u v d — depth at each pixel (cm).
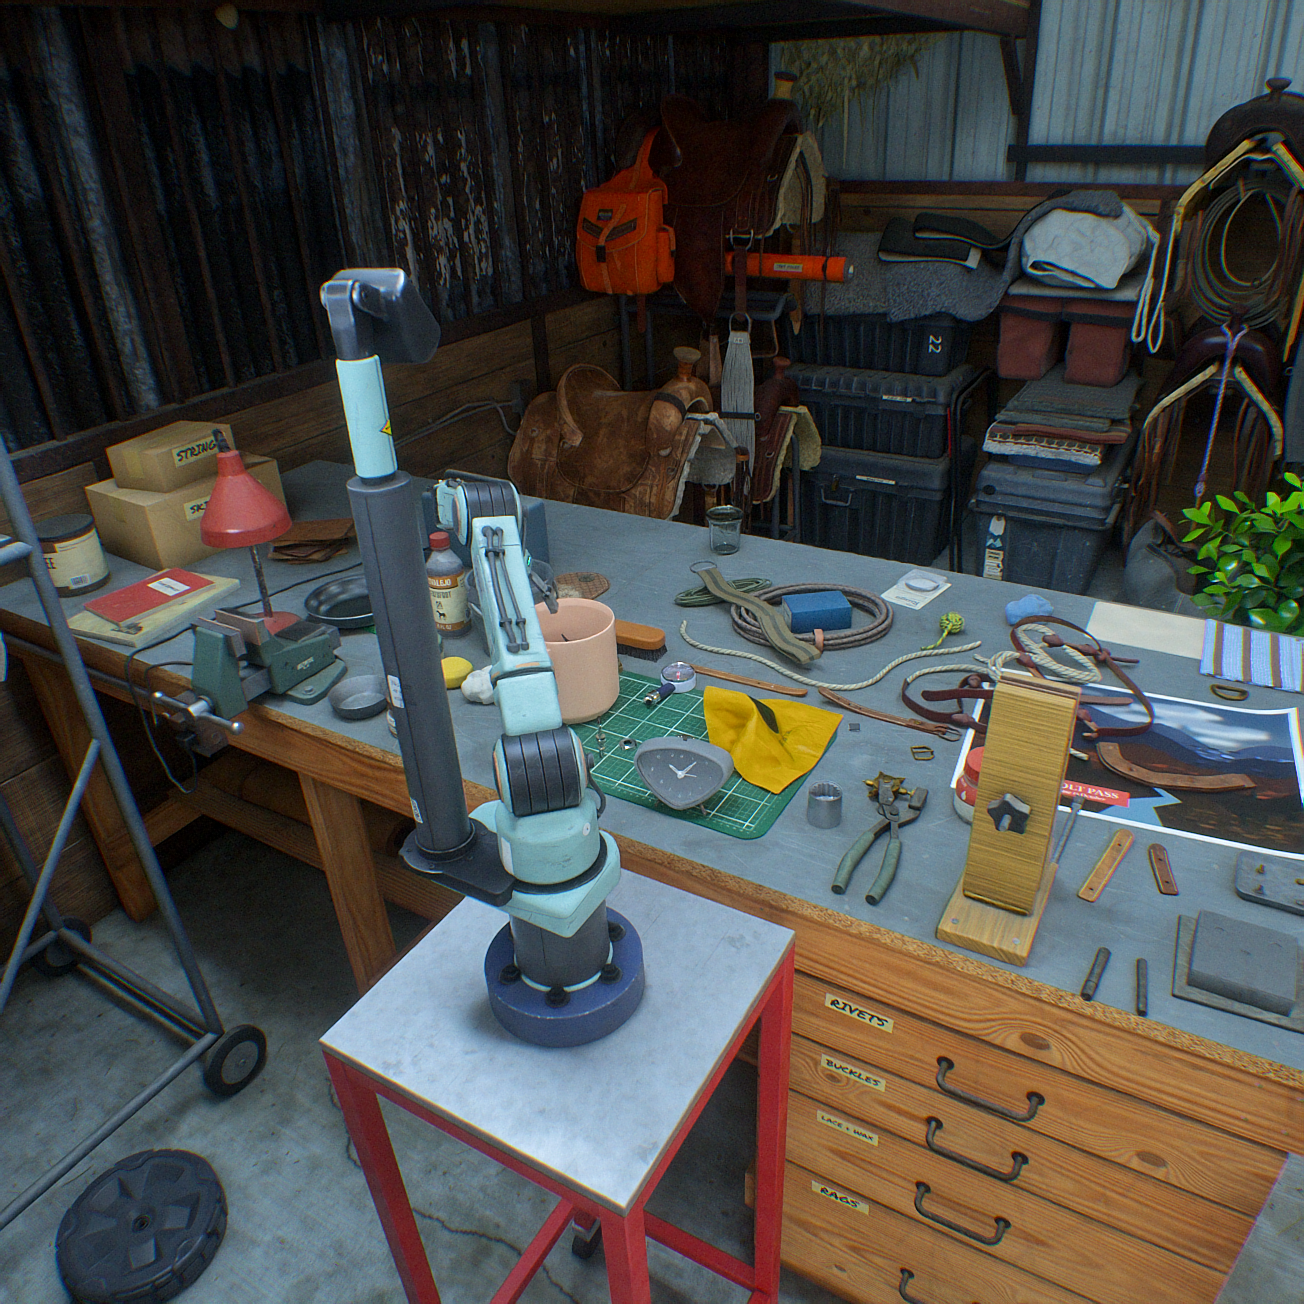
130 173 222.4
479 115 310.7
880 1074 126.9
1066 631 172.5
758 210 335.8
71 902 245.3
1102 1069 107.7
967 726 148.1
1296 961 101.2
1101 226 343.5
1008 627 174.7
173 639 184.9
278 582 205.7
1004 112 402.9
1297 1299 159.1
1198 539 433.5
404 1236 118.3
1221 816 126.8
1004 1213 126.8
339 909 188.3
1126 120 382.1
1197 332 374.3
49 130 207.0
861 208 444.9
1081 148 388.6
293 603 196.3
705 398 330.1
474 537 100.2
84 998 230.4
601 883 95.6
